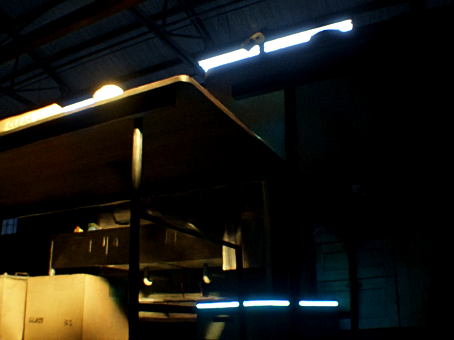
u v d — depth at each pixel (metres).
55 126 1.291
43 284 1.558
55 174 1.710
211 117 1.252
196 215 3.983
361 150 1.436
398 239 2.578
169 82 1.076
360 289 2.599
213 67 1.027
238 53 6.496
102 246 3.527
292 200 0.910
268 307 1.740
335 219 1.164
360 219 2.728
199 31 9.380
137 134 1.164
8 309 1.579
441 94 1.074
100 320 1.459
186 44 10.009
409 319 2.412
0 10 9.602
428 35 0.845
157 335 3.802
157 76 10.982
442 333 0.904
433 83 1.024
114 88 1.327
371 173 3.381
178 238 3.220
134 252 1.055
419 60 0.932
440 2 8.227
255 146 1.458
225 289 3.645
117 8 3.393
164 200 4.197
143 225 3.393
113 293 1.533
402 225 2.593
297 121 1.228
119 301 1.550
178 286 3.855
